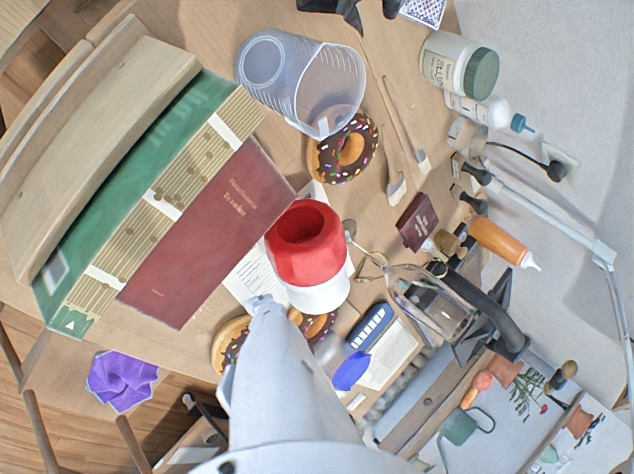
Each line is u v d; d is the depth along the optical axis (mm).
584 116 536
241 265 534
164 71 257
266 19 377
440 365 1986
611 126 495
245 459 94
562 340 1395
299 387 136
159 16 310
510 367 1644
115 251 242
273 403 128
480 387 1568
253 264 548
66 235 259
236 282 544
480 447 1735
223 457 97
